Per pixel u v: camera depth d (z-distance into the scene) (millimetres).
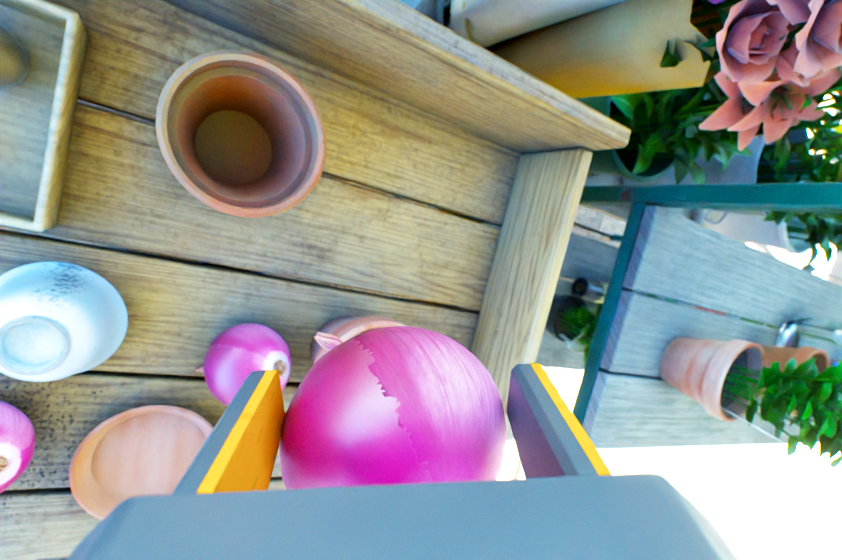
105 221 361
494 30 550
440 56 326
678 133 710
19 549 382
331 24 317
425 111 464
